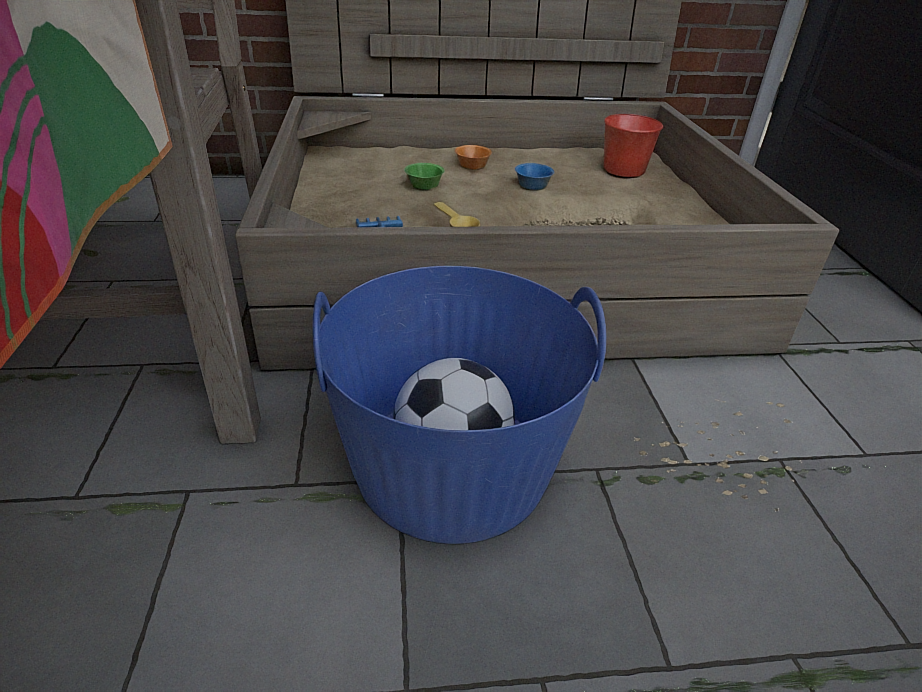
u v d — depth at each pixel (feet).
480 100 5.313
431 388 2.678
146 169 1.321
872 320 4.347
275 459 3.056
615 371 3.748
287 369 3.625
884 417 3.507
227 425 3.050
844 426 3.431
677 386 3.656
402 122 5.327
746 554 2.721
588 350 2.682
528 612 2.456
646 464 3.134
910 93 4.512
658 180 5.059
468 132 5.438
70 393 3.383
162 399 3.375
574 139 5.578
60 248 0.968
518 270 3.372
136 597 2.438
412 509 2.534
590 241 3.314
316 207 4.334
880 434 3.390
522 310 3.082
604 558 2.674
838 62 5.264
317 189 4.635
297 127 4.775
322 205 4.360
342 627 2.374
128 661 2.237
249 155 4.198
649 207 4.634
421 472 2.314
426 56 5.093
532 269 3.378
